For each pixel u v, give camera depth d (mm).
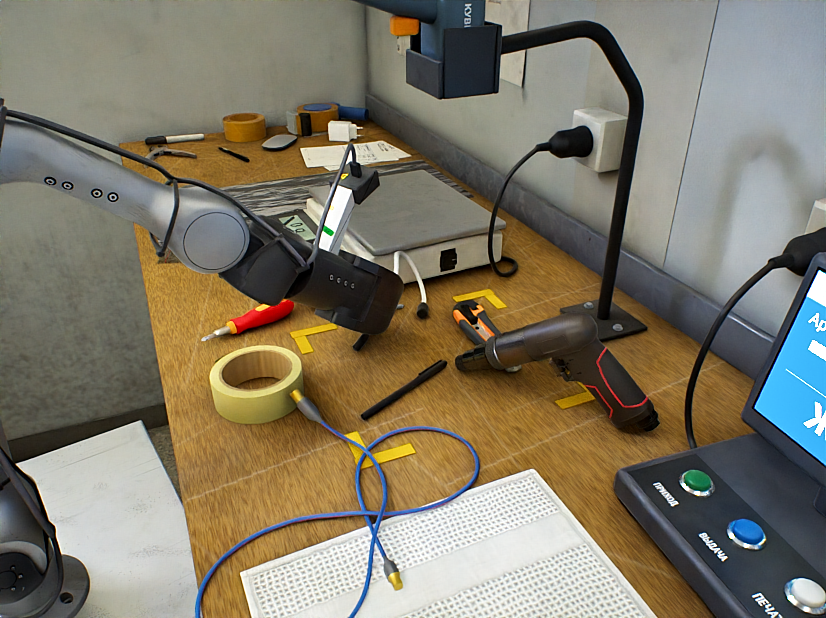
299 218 1127
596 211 1050
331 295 725
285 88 1798
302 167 1502
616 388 699
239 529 612
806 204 720
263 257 632
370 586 556
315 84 1824
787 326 587
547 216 1138
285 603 543
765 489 601
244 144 1657
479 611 536
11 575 604
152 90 1675
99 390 1989
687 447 703
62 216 1728
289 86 1800
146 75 1654
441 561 577
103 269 1830
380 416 749
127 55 1619
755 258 794
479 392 786
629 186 820
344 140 1671
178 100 1708
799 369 576
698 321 865
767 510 580
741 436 664
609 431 725
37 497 620
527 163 1207
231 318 935
